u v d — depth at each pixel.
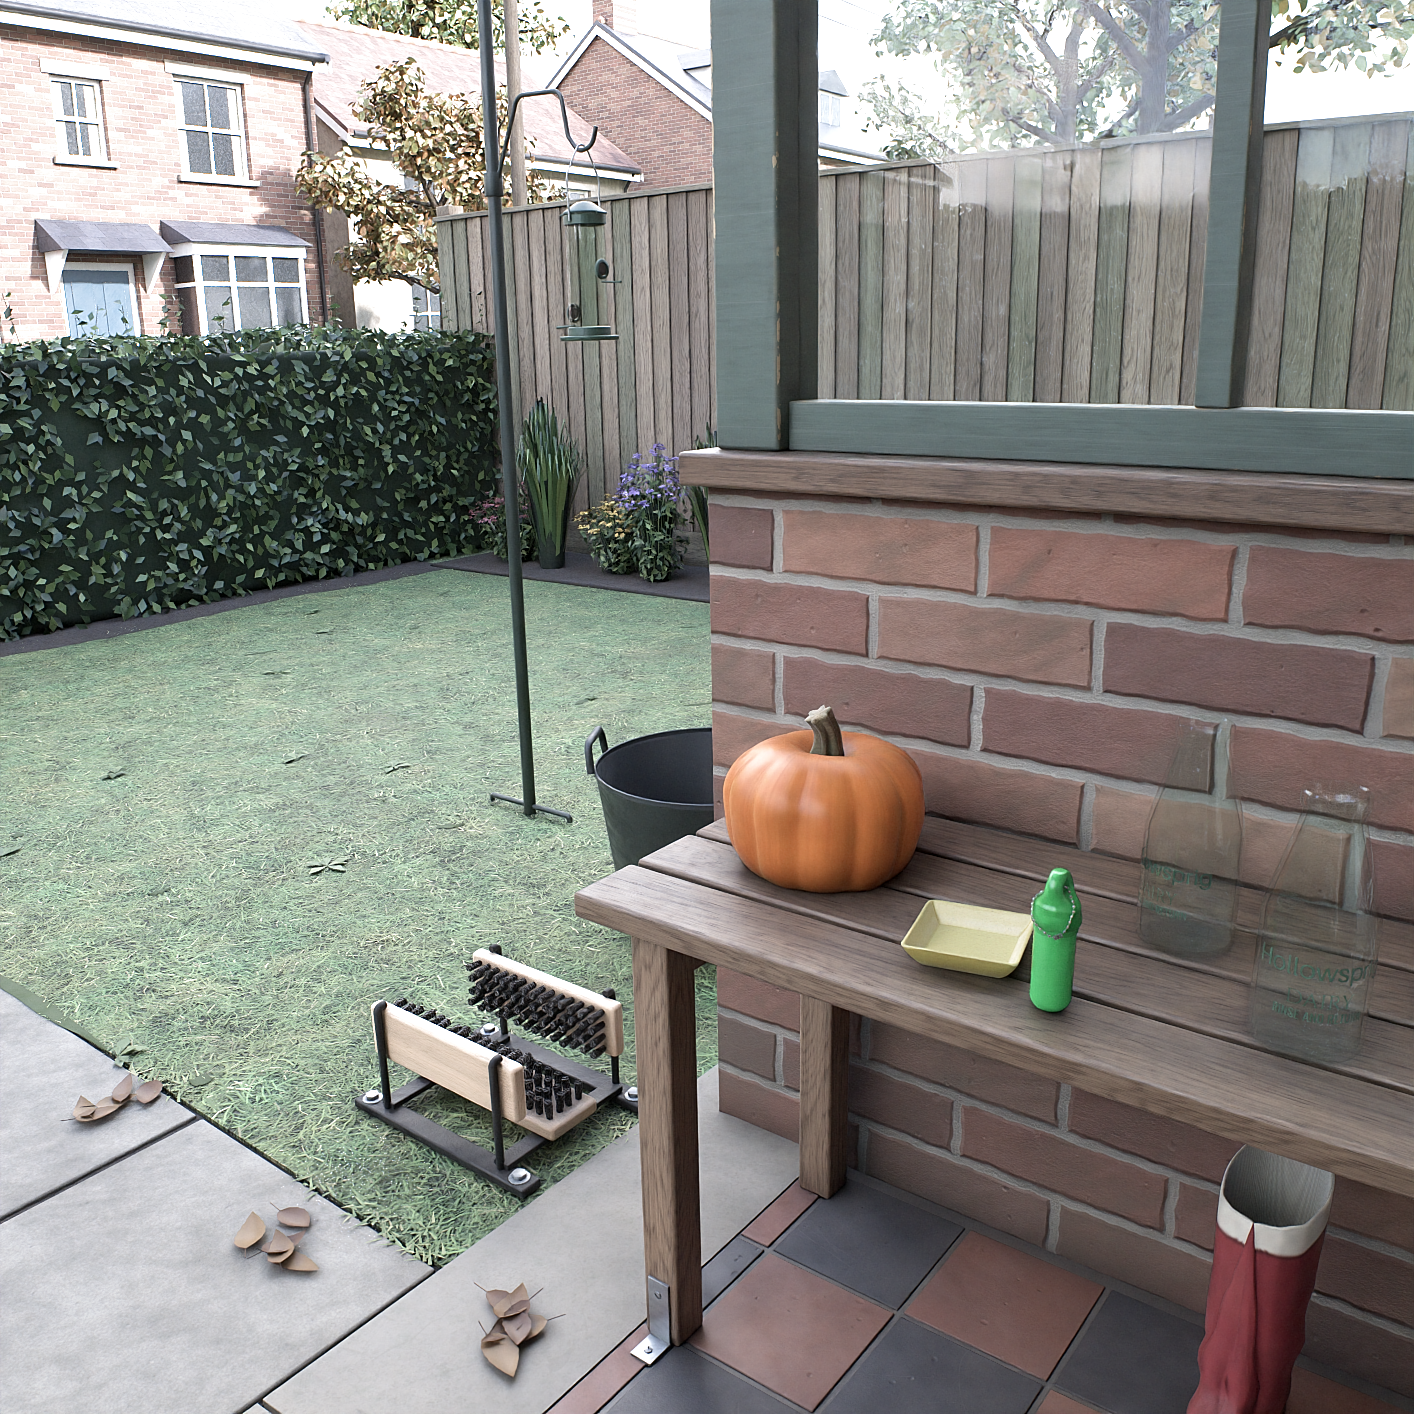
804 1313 1.183
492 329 5.681
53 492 4.239
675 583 4.855
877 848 1.020
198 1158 1.446
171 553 4.626
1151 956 0.931
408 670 3.676
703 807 1.787
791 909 1.026
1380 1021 0.824
